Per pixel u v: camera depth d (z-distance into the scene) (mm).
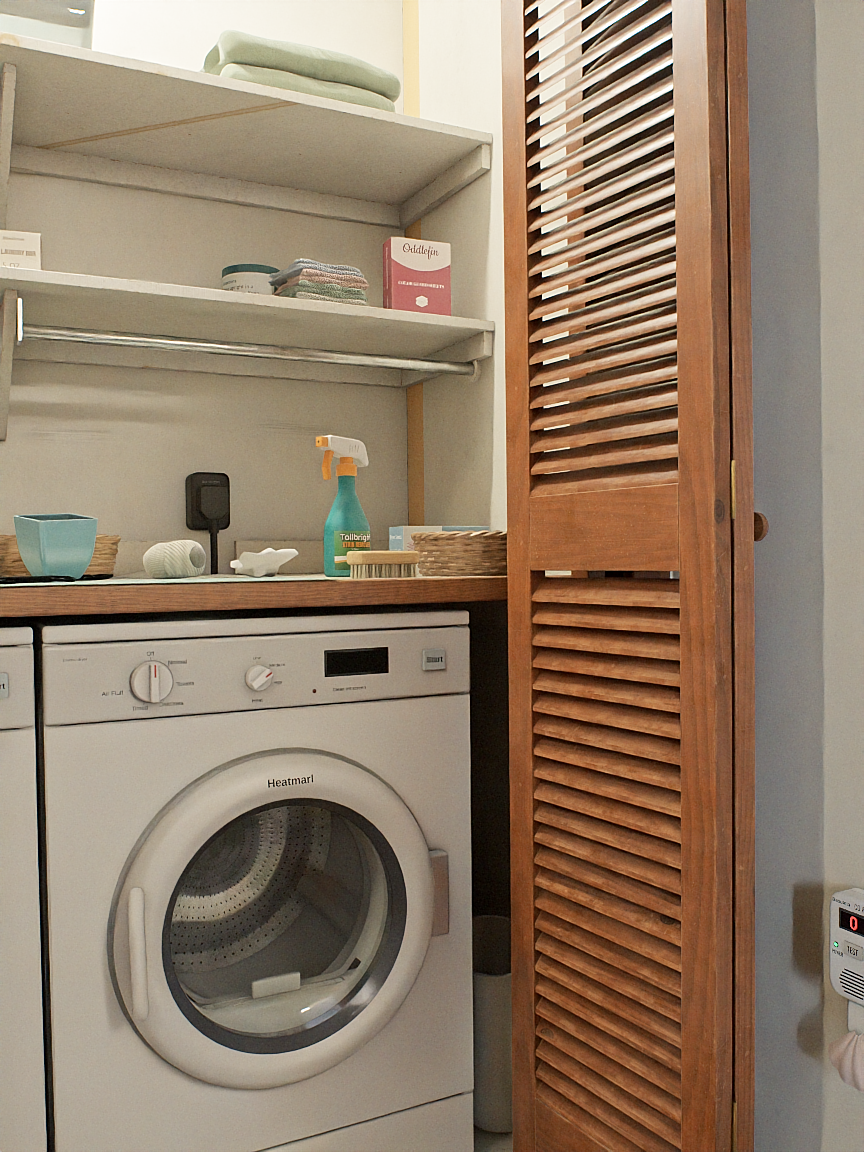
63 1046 1212
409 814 1392
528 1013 1357
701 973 1092
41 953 1296
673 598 1128
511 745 1380
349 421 2165
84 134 1798
